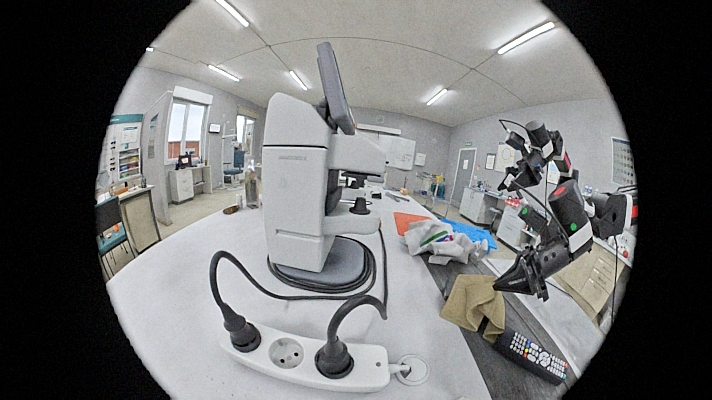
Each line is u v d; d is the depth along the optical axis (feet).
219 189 11.270
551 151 0.638
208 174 9.156
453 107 11.705
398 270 1.120
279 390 0.253
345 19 3.605
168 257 0.547
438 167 19.292
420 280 1.021
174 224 4.119
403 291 0.907
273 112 0.620
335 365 0.308
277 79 9.198
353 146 0.732
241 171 11.840
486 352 0.420
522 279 0.514
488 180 11.368
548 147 0.636
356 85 11.124
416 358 0.461
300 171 0.712
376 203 2.987
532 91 4.145
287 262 0.872
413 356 0.474
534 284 0.378
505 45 2.447
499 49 2.911
